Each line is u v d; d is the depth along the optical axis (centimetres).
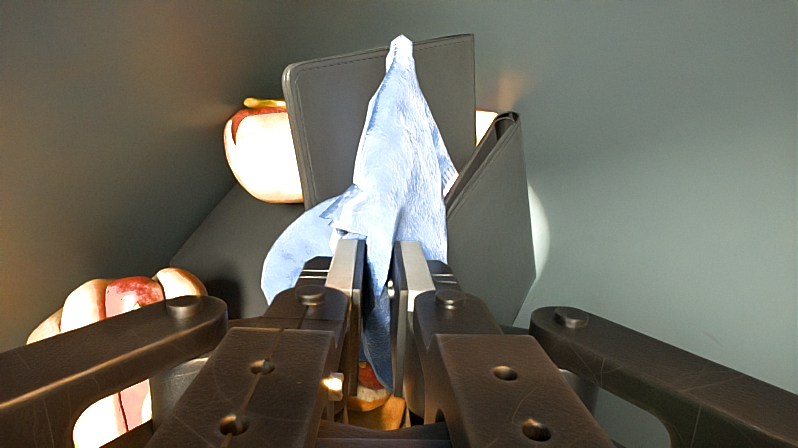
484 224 23.3
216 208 30.1
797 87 12.6
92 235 21.7
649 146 19.4
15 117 13.9
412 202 13.2
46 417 5.2
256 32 20.6
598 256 26.4
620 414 17.9
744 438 5.2
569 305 27.2
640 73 16.4
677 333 18.5
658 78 16.0
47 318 23.8
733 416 5.2
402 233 13.0
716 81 14.4
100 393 5.7
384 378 12.5
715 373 6.1
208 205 30.1
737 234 16.9
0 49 12.0
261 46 21.8
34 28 12.4
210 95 21.3
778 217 15.2
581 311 7.5
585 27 16.5
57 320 23.0
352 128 18.5
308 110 17.0
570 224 29.7
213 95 21.5
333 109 17.7
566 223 30.2
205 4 16.8
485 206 22.9
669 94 16.3
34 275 20.3
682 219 19.6
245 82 22.9
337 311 7.4
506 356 5.3
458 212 21.0
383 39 27.2
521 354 5.3
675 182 19.3
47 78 13.8
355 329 8.8
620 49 16.2
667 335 18.9
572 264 29.2
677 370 6.2
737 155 15.9
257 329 5.6
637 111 18.2
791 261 14.9
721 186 17.1
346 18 24.5
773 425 5.1
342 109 18.0
